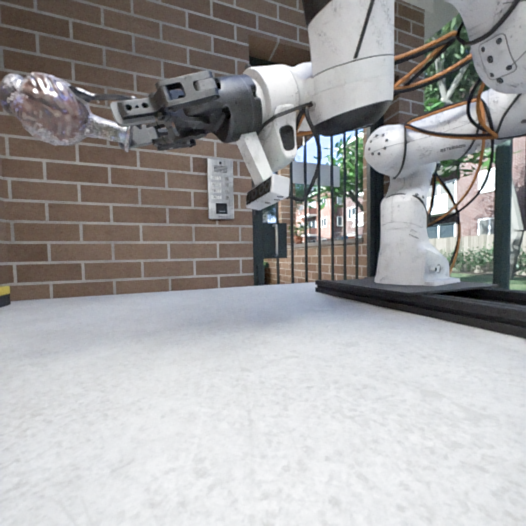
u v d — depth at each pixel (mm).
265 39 1463
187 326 491
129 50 1238
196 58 1340
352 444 179
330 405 226
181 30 1311
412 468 158
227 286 1437
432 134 557
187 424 204
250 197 399
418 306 552
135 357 343
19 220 1122
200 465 163
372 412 215
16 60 1100
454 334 414
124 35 1229
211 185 1366
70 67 1163
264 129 373
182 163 1335
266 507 135
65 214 1177
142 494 144
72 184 1181
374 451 172
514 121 514
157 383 271
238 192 1438
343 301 721
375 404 226
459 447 175
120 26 1222
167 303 740
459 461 163
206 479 153
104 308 683
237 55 1410
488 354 331
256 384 265
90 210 1208
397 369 293
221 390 254
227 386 262
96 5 1188
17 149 1111
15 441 188
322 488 146
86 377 288
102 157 1217
